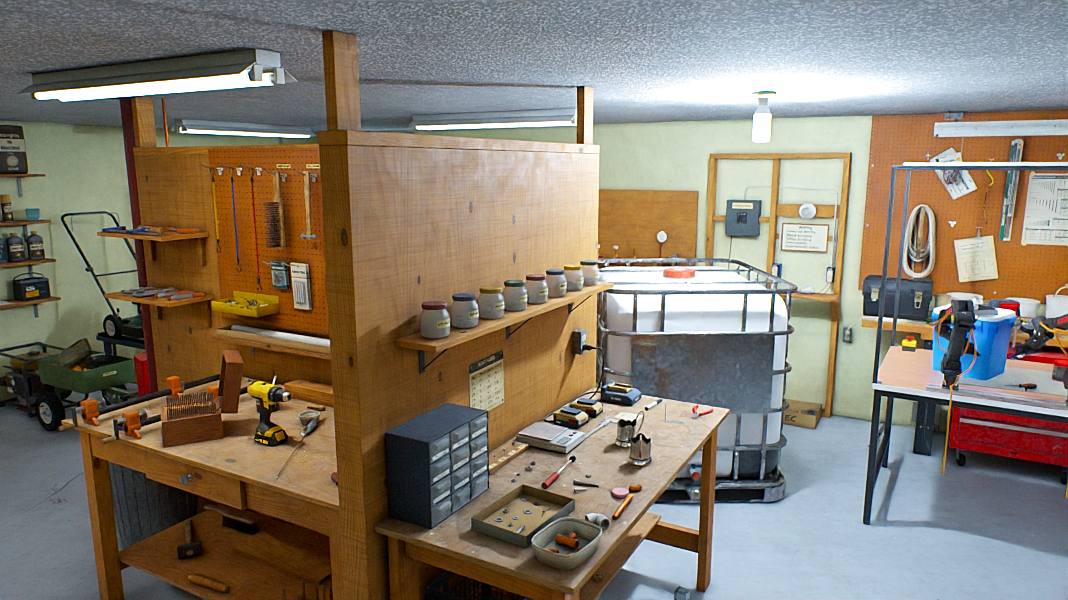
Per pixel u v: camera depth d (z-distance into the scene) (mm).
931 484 4107
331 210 1874
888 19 1657
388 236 1981
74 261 5858
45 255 5663
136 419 2628
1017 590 3082
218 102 3821
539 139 6073
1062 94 3402
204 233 3339
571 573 1792
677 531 3107
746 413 3803
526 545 1909
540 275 2580
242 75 2087
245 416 2857
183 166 3377
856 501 3899
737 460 3826
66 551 3395
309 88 3131
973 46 2032
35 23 1701
